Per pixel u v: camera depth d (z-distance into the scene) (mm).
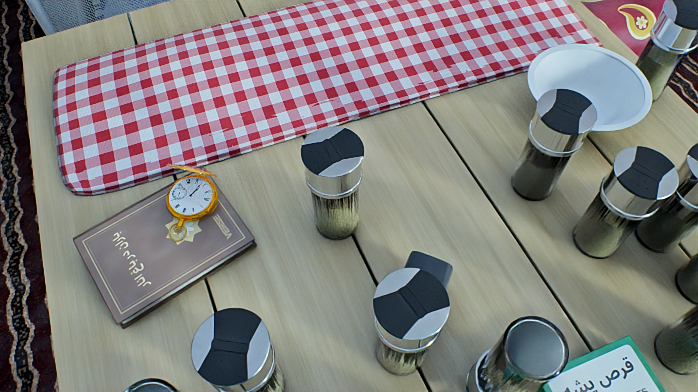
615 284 475
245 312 345
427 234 506
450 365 438
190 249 478
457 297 471
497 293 473
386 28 646
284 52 623
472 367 433
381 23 649
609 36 662
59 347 447
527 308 465
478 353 443
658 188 396
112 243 478
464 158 556
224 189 536
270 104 590
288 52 623
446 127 579
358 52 629
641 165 408
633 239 501
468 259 492
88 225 514
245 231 489
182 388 428
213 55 615
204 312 464
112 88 592
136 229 486
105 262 468
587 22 677
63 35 671
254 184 540
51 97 610
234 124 576
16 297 918
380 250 497
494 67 623
